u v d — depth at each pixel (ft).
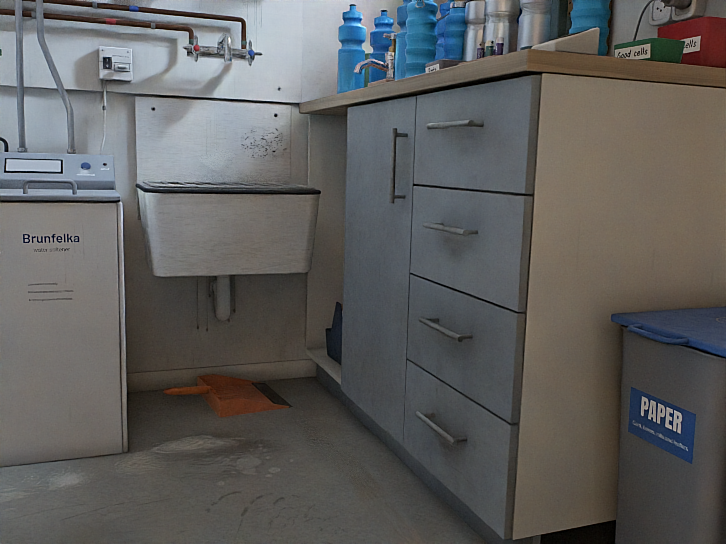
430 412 4.638
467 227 4.118
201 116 6.835
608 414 3.984
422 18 5.026
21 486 4.960
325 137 7.212
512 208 3.676
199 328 7.176
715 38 3.937
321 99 6.448
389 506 4.823
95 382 5.393
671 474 3.443
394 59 5.831
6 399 5.181
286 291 7.454
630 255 3.872
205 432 6.030
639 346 3.595
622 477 3.770
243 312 7.318
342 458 5.581
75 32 6.313
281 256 6.252
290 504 4.812
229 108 6.920
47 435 5.323
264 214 6.108
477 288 4.031
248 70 6.913
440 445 4.518
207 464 5.402
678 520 3.418
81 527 4.438
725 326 3.507
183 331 7.121
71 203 5.144
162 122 6.713
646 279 3.938
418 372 4.791
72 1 6.177
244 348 7.380
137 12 6.473
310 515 4.670
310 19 7.118
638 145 3.780
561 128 3.587
